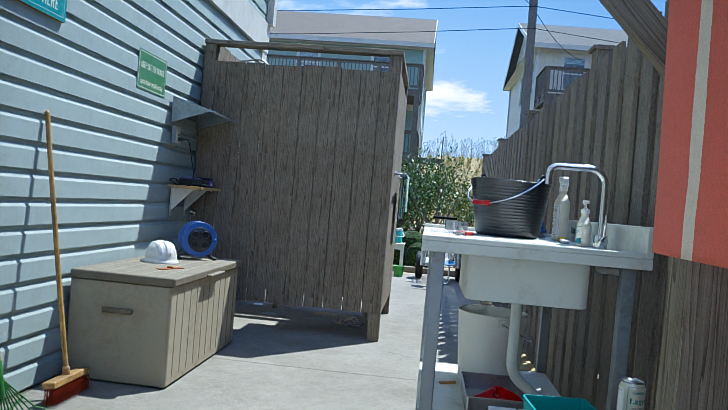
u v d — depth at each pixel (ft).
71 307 10.793
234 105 16.177
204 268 12.292
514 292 6.394
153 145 13.940
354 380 12.278
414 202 72.457
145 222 13.917
